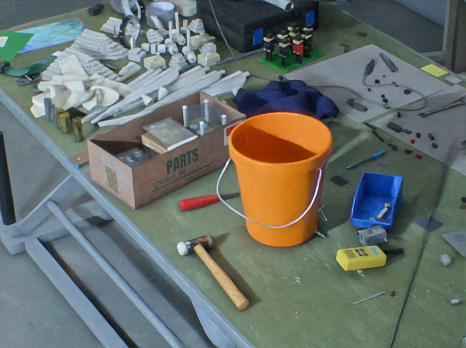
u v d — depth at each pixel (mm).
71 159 3328
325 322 2712
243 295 2771
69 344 3873
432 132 3428
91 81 3716
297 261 2913
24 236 4326
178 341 3620
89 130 3488
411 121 3482
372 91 3646
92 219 4432
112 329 3867
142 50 3911
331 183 3211
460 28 5128
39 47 3966
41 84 3684
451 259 2905
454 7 5057
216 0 3999
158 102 3589
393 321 2709
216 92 3652
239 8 3941
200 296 2805
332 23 4077
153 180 3124
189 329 3923
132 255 4285
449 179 3214
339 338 2663
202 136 3184
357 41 3952
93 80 3719
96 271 4208
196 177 3236
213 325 3619
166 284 4134
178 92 3639
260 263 2910
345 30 4027
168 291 4100
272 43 3801
